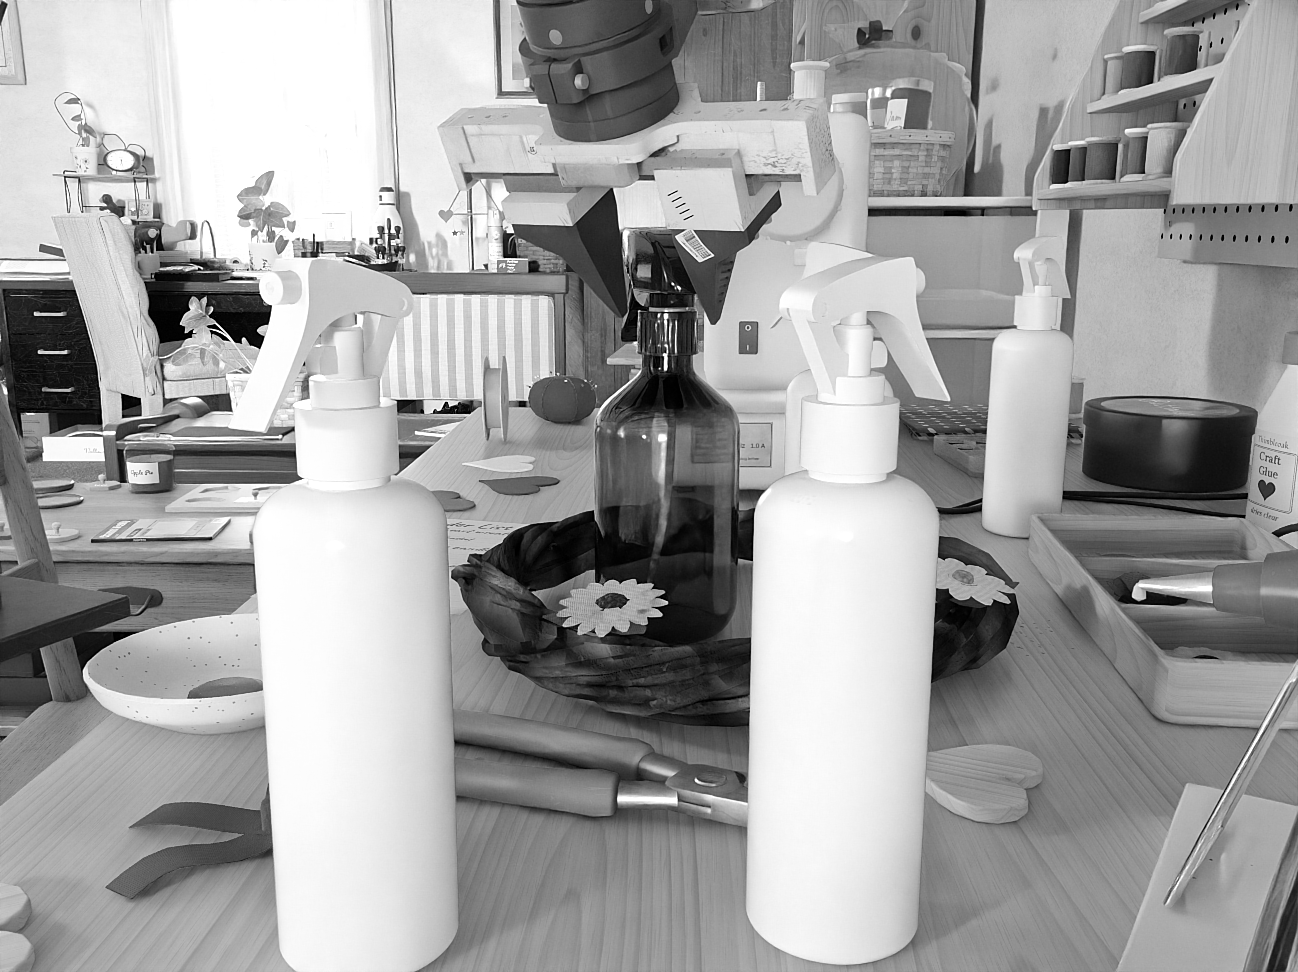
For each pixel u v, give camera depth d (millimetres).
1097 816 447
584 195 568
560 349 3297
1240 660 519
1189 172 913
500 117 568
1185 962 347
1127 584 658
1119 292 1502
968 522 881
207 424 3183
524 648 544
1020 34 1989
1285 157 909
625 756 464
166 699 486
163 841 428
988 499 846
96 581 2039
